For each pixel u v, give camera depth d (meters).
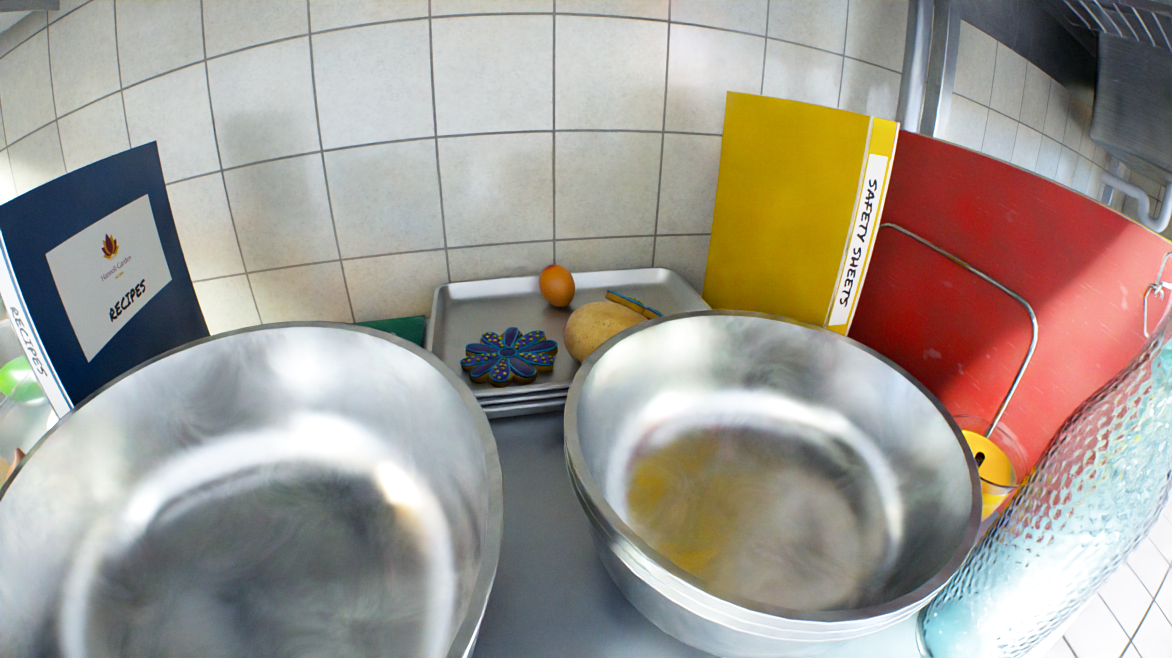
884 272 0.445
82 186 0.244
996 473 0.262
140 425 0.271
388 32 0.452
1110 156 0.771
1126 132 0.461
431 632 0.247
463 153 0.551
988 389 0.320
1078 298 0.221
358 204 0.554
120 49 0.346
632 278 0.649
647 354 0.362
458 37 0.474
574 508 0.354
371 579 0.286
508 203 0.598
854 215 0.325
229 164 0.480
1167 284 0.097
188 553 0.270
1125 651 0.255
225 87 0.429
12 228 0.166
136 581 0.228
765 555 0.290
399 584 0.280
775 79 0.567
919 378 0.407
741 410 0.396
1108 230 0.185
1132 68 0.382
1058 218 0.230
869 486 0.313
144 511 0.264
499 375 0.452
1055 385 0.248
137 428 0.269
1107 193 0.788
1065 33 0.546
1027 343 0.275
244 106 0.449
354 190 0.543
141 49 0.360
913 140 0.370
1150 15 0.225
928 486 0.254
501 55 0.496
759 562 0.286
